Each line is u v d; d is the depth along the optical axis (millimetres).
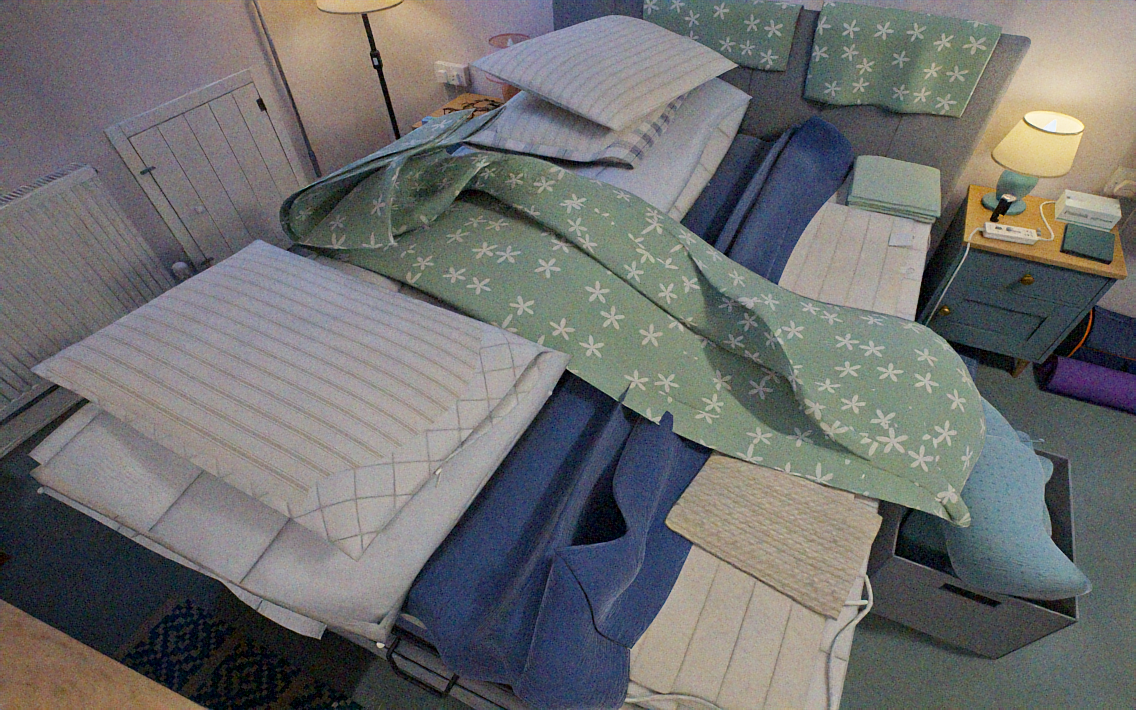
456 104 2491
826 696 863
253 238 2490
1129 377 1924
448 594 935
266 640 1500
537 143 1552
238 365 933
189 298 1060
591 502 1033
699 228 1581
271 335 978
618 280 1219
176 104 2028
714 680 870
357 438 850
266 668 1452
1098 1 1549
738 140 1994
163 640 1499
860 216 1718
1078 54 1647
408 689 1417
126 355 966
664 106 1712
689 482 1102
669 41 1726
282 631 1516
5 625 1206
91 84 1797
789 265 1565
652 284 1237
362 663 1459
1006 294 1843
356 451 838
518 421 1003
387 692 1413
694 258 1266
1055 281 1749
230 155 2269
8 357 1774
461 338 1006
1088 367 1959
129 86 1891
